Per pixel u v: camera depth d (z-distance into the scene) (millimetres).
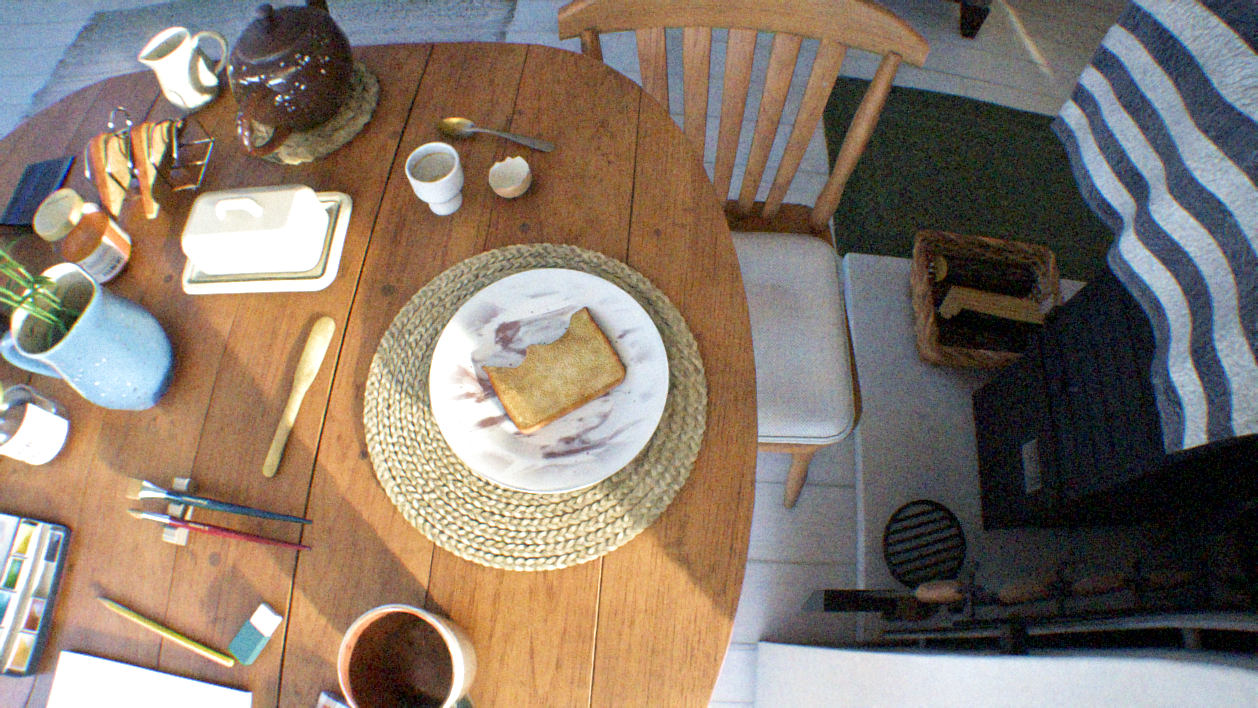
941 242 1309
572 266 609
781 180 920
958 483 1229
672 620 492
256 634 469
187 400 562
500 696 468
